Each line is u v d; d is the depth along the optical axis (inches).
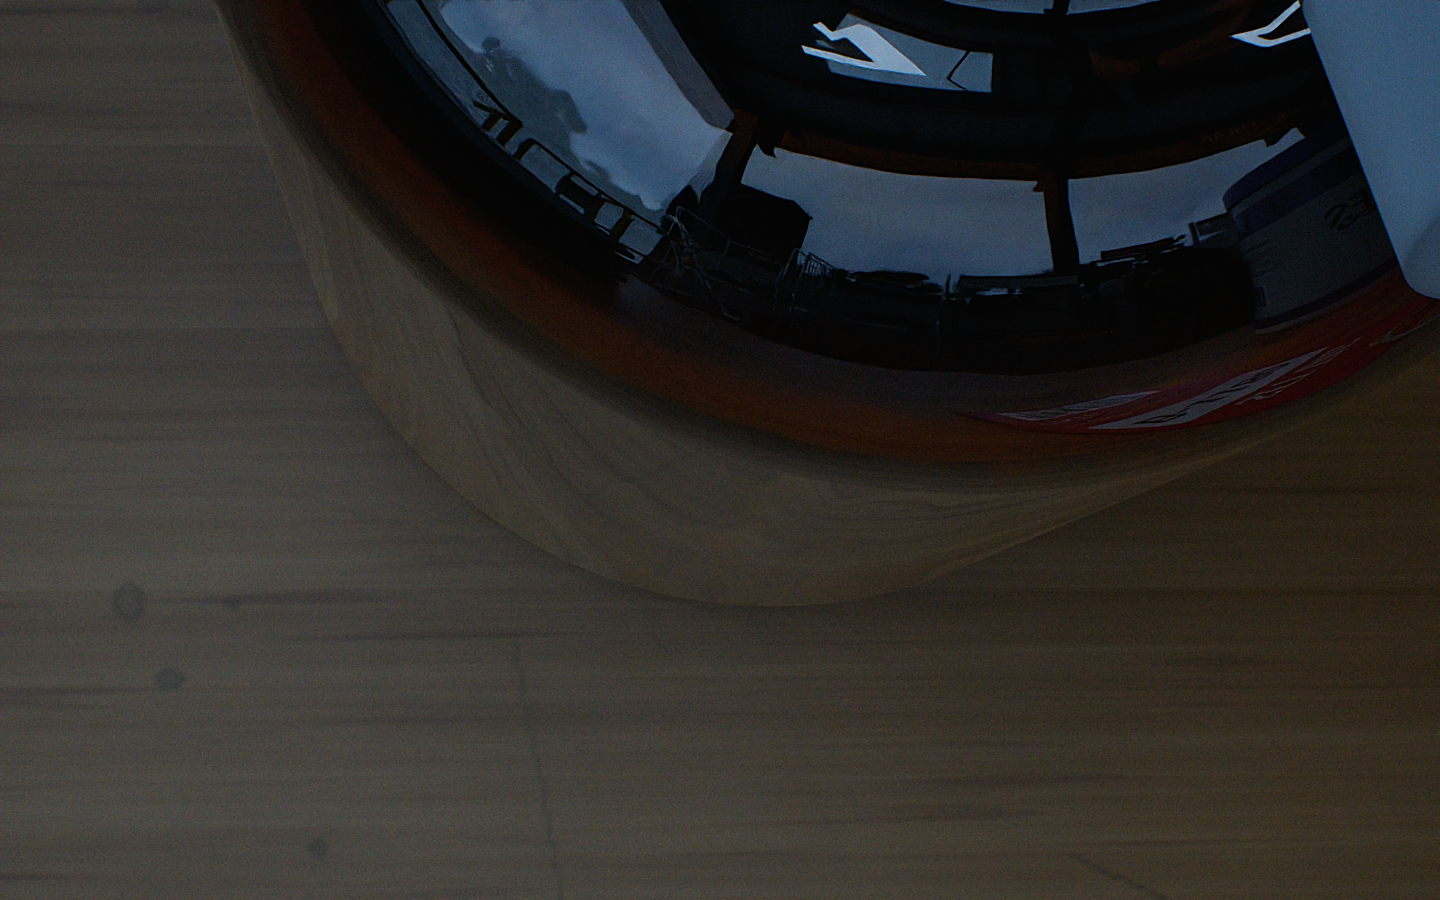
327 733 7.43
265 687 7.43
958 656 7.51
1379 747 7.54
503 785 7.44
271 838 7.41
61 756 7.40
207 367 7.47
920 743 7.49
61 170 7.49
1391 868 7.53
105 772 7.40
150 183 7.49
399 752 7.44
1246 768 7.53
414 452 7.48
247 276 7.49
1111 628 7.53
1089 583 7.54
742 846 7.46
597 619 7.48
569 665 7.47
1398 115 2.57
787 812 7.47
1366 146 2.63
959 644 7.51
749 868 7.46
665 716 7.47
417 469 7.48
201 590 7.44
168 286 7.48
